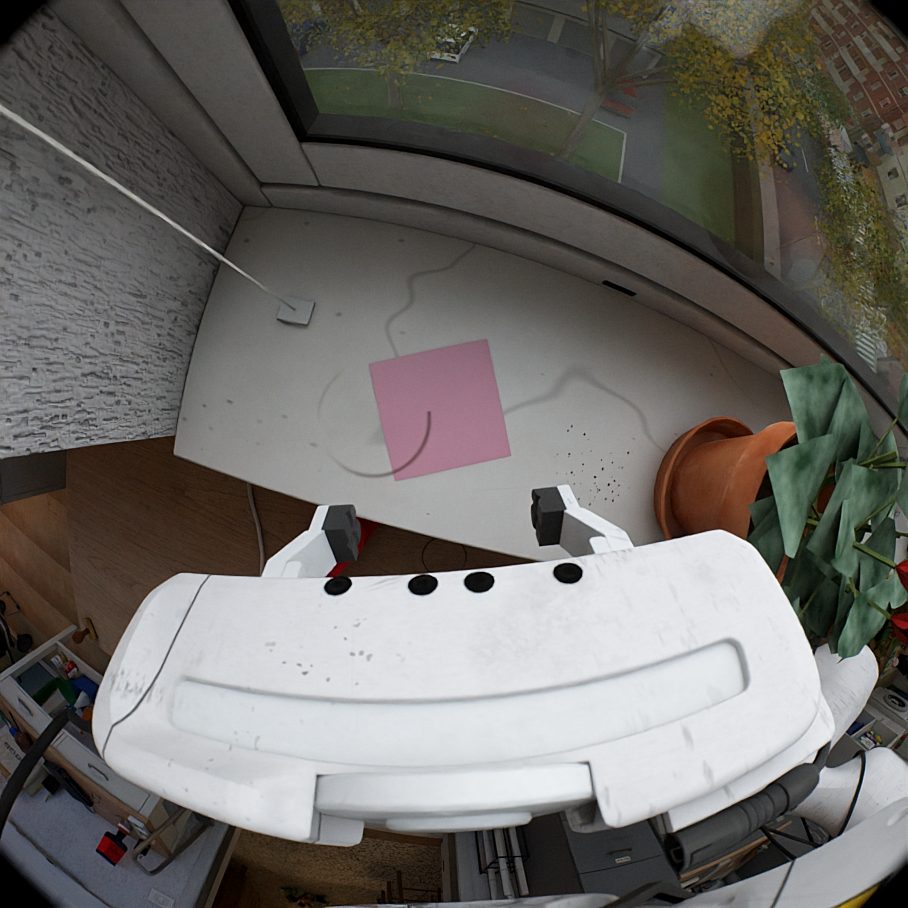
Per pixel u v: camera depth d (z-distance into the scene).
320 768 0.052
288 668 0.073
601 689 0.067
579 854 0.855
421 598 0.091
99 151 0.074
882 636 0.617
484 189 0.162
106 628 0.495
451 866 1.107
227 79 0.082
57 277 0.087
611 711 0.062
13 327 0.070
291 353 0.226
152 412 0.195
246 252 0.216
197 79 0.076
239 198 0.197
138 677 0.061
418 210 0.195
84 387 0.128
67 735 0.619
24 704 0.537
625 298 0.234
